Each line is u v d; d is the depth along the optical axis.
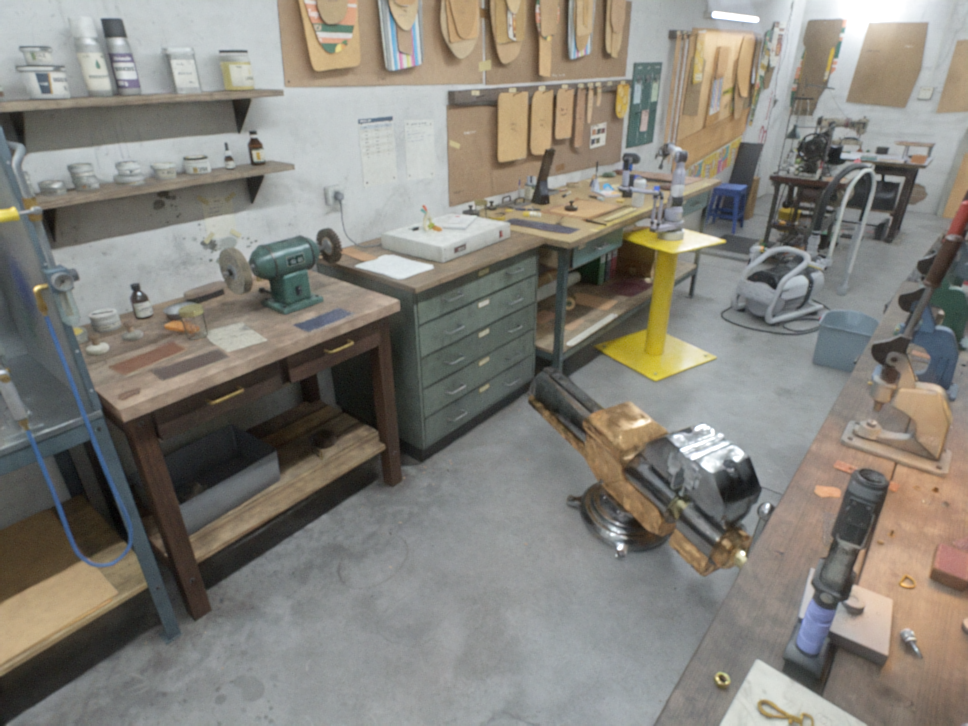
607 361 3.589
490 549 2.224
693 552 1.920
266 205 2.388
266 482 2.194
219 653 1.841
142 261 2.084
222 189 2.230
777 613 0.945
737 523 1.855
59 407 1.519
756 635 0.909
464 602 2.008
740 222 6.348
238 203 2.294
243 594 2.044
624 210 3.338
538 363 3.571
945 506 1.164
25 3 1.649
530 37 3.327
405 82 2.742
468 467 2.669
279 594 2.043
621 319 3.614
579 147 4.049
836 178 3.946
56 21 1.712
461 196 3.267
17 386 1.618
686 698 0.821
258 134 2.276
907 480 1.238
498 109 3.217
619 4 3.803
